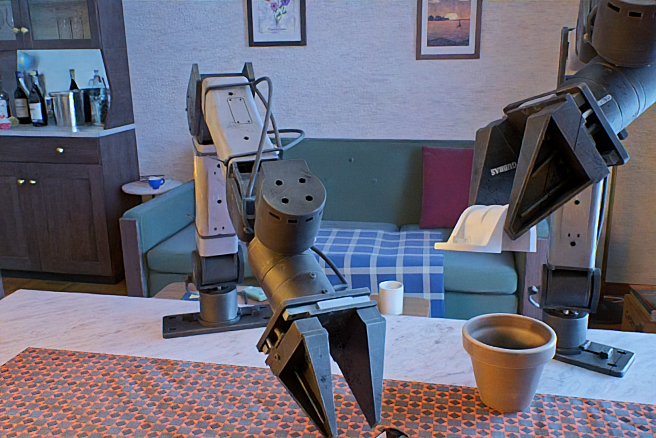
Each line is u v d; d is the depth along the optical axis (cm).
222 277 102.6
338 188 336.4
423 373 91.5
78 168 345.2
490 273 256.6
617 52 50.1
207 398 85.9
